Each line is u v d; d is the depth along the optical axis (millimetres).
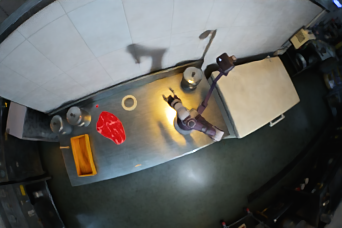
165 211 1539
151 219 1491
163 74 1001
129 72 850
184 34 675
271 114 1060
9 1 782
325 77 2317
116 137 910
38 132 1096
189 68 919
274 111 1070
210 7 519
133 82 945
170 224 1487
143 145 929
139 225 1449
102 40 505
